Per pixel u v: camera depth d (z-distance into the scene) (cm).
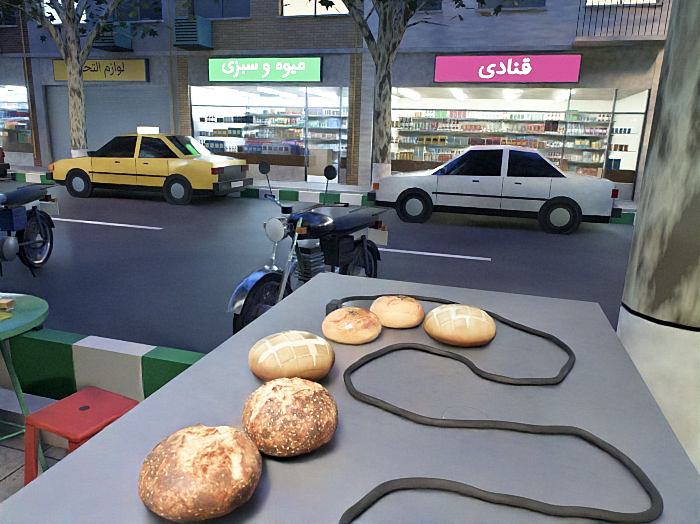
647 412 66.2
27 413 200.3
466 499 49.1
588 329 95.0
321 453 55.5
